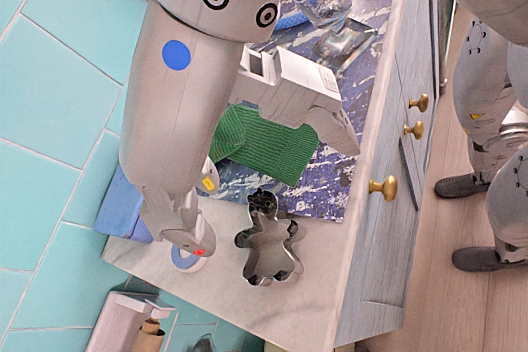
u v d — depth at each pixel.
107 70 0.465
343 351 0.830
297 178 0.337
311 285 0.292
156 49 0.104
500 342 0.801
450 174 1.016
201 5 0.090
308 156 0.341
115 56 0.473
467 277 0.888
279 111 0.146
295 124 0.156
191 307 0.670
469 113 0.567
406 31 0.480
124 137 0.125
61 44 0.410
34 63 0.387
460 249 0.909
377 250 0.467
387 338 0.929
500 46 0.424
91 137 0.455
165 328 0.613
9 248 0.384
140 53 0.108
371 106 0.334
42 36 0.392
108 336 0.495
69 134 0.430
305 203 0.326
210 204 0.398
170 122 0.115
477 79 0.481
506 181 0.405
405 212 0.730
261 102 0.141
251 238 0.346
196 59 0.106
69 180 0.435
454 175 1.009
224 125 0.417
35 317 0.416
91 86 0.448
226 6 0.090
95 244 0.476
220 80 0.113
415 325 0.906
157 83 0.107
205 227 0.205
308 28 0.429
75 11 0.420
